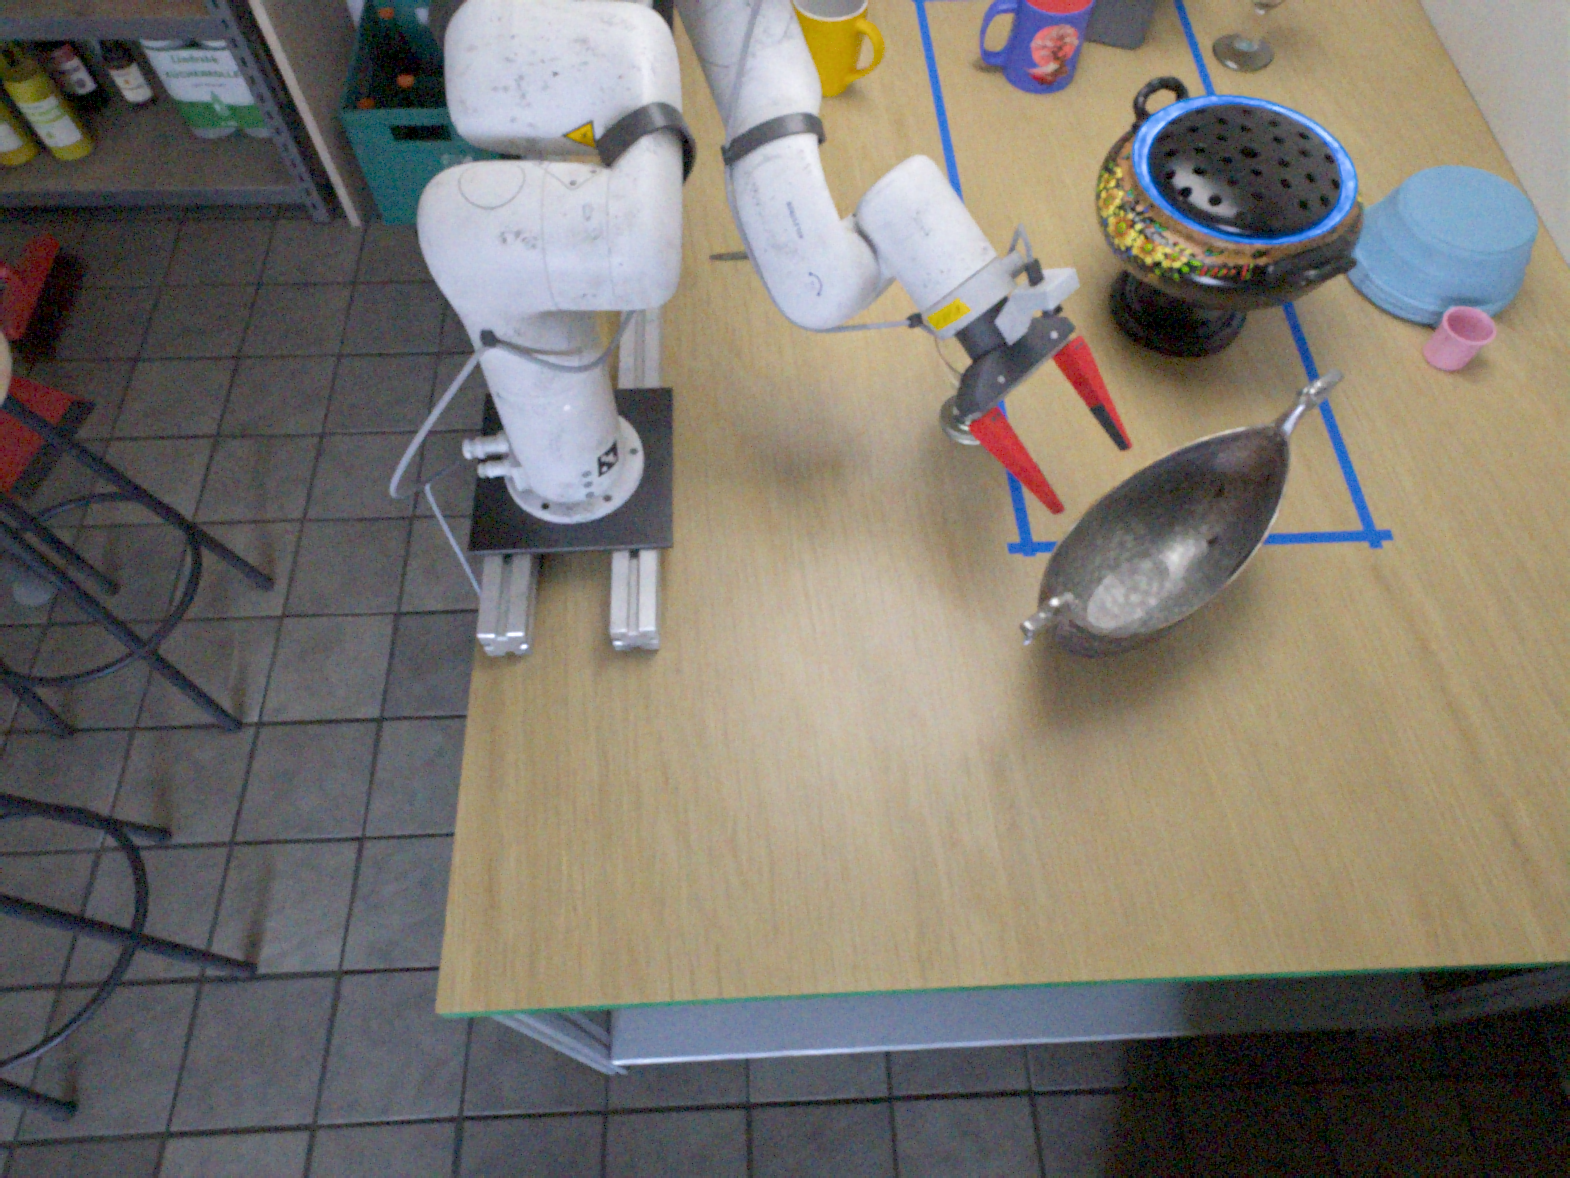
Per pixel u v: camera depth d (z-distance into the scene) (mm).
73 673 1811
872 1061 1520
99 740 1751
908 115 1253
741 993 770
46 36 1951
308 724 1767
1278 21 1344
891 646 909
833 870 814
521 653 899
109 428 2067
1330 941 791
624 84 668
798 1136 1472
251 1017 1545
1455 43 1298
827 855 819
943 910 800
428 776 1724
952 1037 1326
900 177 797
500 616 883
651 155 666
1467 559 955
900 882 810
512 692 885
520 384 774
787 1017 1336
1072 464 1005
